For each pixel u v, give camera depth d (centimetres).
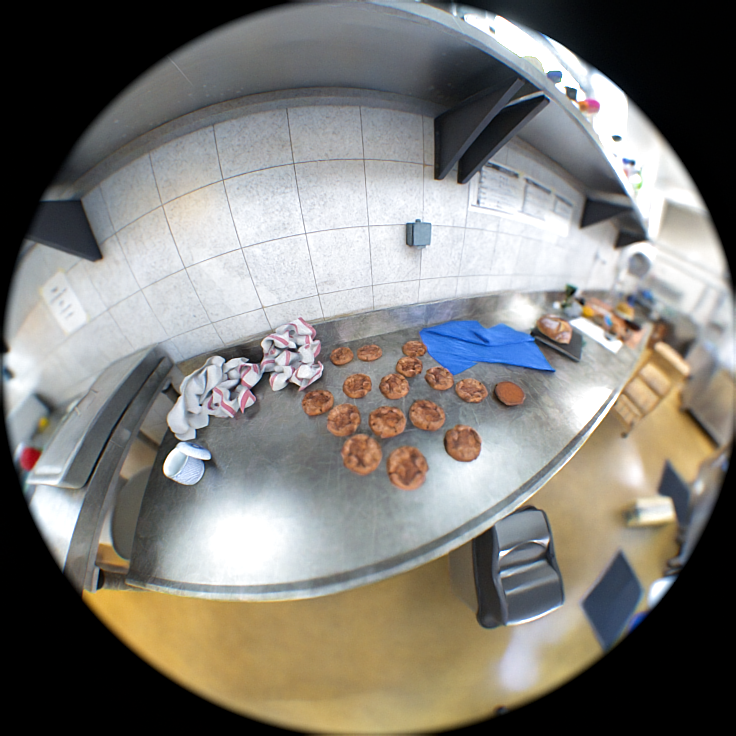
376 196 45.1
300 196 39.6
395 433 39.7
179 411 38.2
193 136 18.4
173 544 19.3
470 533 23.5
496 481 30.0
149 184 20.2
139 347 44.1
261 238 43.2
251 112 19.9
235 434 41.3
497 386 46.7
